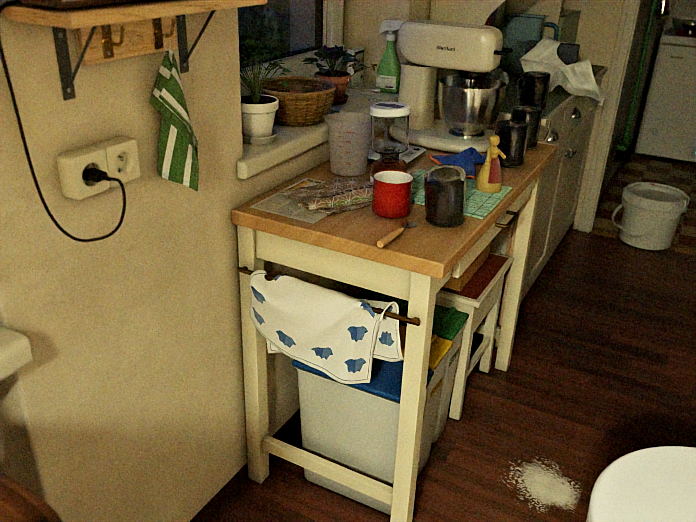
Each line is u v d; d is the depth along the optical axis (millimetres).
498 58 1951
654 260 3333
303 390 1787
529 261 2693
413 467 1624
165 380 1500
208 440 1717
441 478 1967
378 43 2248
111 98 1172
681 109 4626
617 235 3589
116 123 1196
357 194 1602
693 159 4708
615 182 4367
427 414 1860
